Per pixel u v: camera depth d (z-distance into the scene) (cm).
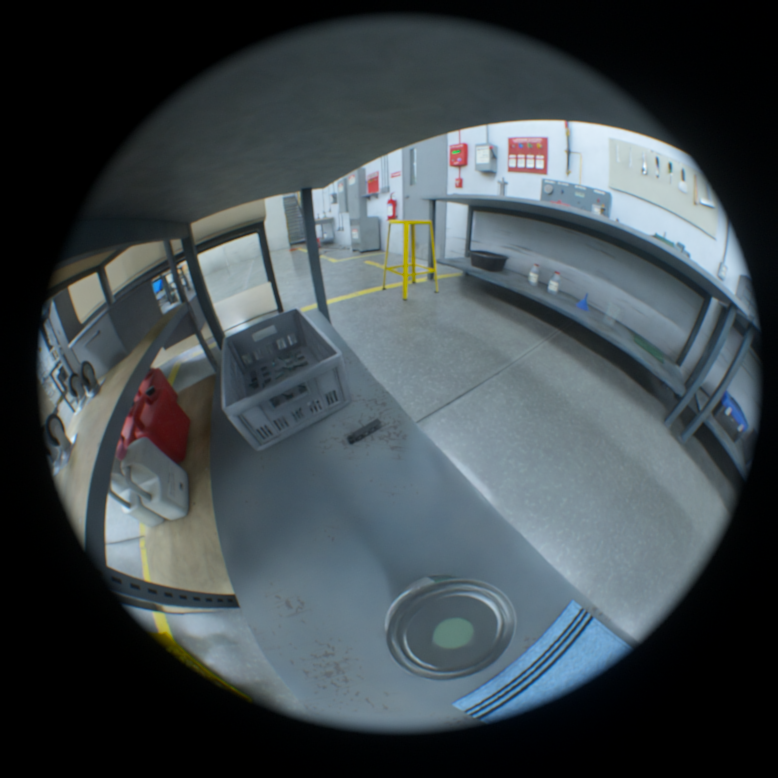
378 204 331.0
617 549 30.6
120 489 20.2
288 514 35.0
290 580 24.2
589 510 45.9
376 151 34.7
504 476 62.2
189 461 51.0
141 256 42.6
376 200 329.9
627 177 50.4
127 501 20.6
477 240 212.9
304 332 74.1
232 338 60.0
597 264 116.3
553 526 45.6
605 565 28.5
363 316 151.1
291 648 12.4
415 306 163.0
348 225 464.5
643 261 78.1
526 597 20.3
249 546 27.7
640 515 35.4
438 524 34.7
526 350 117.7
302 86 6.8
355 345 122.3
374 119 18.3
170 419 49.5
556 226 131.5
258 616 16.2
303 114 13.0
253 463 43.2
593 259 117.5
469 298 178.6
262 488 38.6
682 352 64.8
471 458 68.6
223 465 41.3
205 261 530.0
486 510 36.0
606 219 58.3
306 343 79.6
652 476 44.8
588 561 32.4
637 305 97.5
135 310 34.7
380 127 21.5
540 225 144.0
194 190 22.6
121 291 41.3
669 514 27.4
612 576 24.0
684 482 32.4
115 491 18.4
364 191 338.5
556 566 35.3
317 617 19.2
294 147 23.8
